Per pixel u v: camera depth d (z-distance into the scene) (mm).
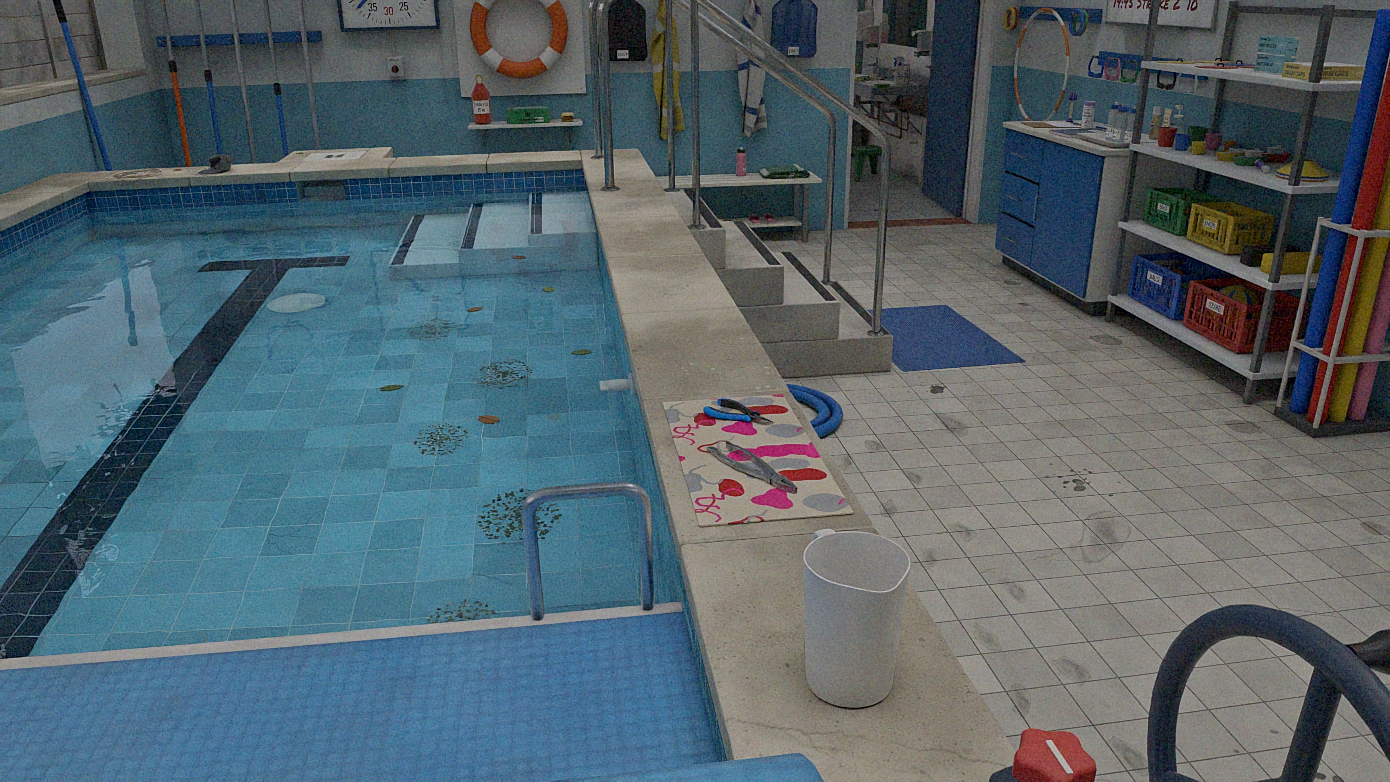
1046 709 2318
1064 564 2904
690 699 1245
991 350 4611
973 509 3220
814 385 4243
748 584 1314
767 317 4200
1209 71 4061
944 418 3903
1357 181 3448
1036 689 2385
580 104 6408
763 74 6380
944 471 3476
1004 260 6058
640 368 2068
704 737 1181
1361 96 3360
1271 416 3880
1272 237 4379
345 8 5938
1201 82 4786
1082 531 3078
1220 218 4218
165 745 1170
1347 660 621
